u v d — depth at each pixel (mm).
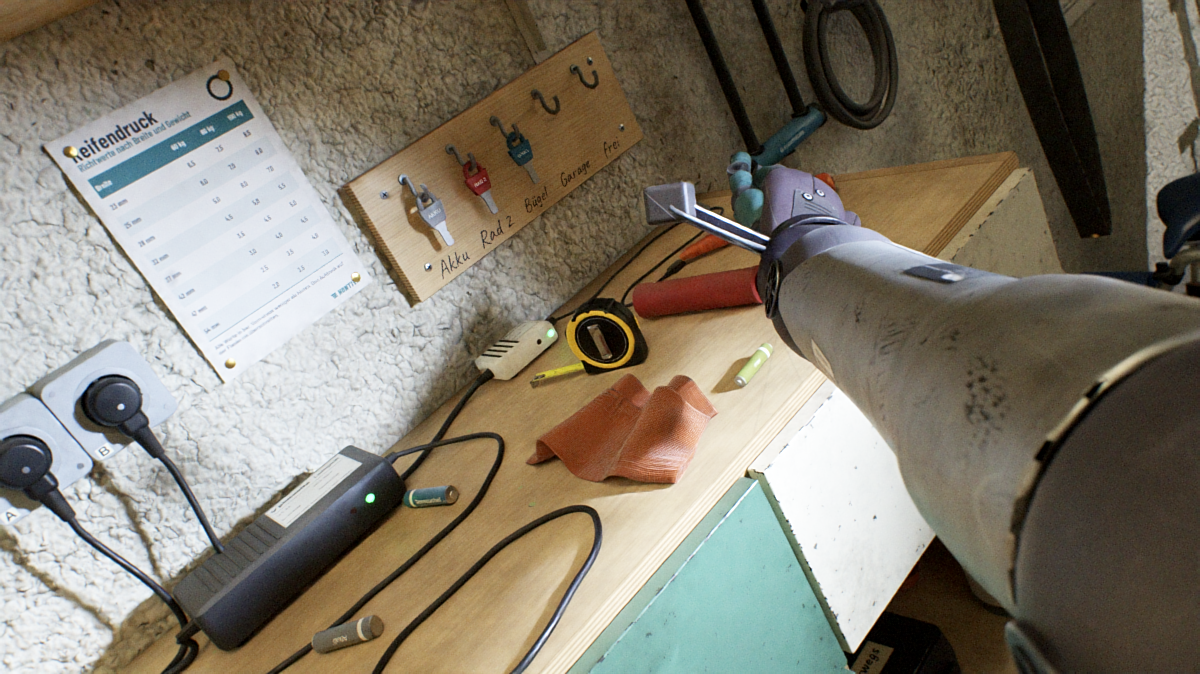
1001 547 173
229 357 769
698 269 890
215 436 770
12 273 677
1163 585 117
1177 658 114
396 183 843
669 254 964
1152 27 1895
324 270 817
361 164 841
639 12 1041
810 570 613
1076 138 1568
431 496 710
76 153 694
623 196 1036
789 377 638
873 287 331
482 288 928
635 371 760
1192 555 115
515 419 788
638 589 538
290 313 799
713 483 574
